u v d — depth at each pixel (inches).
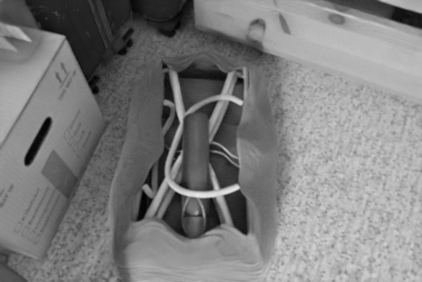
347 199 33.99
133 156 30.63
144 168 29.75
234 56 41.02
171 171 29.83
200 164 28.68
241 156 29.57
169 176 29.07
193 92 35.49
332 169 35.26
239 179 28.77
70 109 29.78
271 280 31.00
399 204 33.78
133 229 26.63
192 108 32.53
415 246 32.17
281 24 33.74
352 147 36.24
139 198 29.91
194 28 42.76
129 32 39.50
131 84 39.45
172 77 34.17
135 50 41.41
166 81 36.20
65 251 32.05
